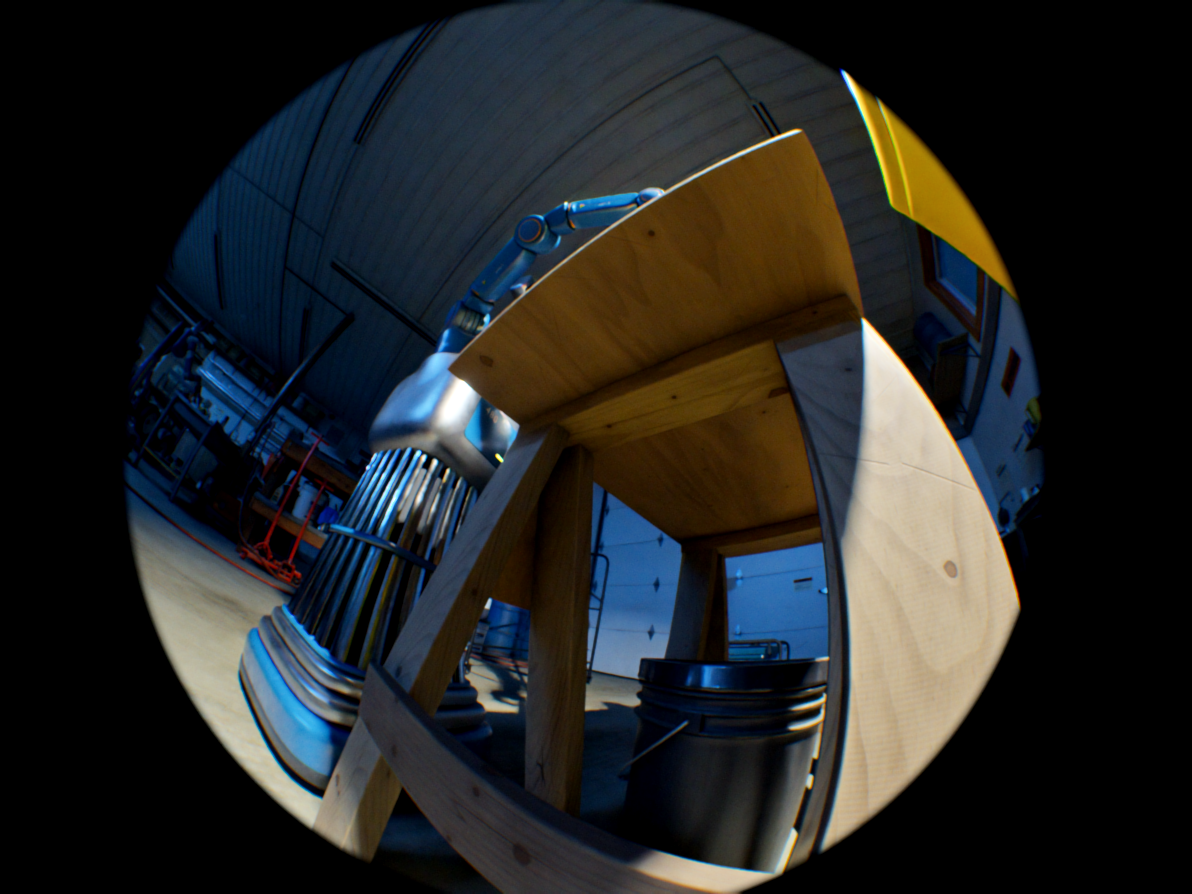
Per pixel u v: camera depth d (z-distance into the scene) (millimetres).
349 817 99
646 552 3999
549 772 310
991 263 142
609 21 785
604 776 538
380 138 1675
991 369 1012
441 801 103
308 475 2570
